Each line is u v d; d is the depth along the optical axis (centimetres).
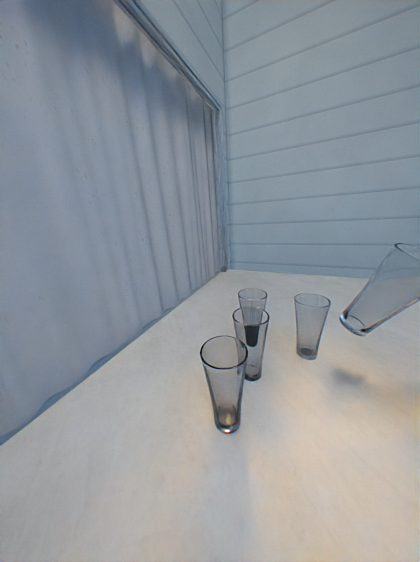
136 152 54.3
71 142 38.4
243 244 147.0
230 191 139.5
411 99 90.0
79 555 19.9
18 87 31.0
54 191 36.4
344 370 39.8
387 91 92.5
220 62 113.4
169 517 22.0
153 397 36.9
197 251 87.7
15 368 32.5
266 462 26.2
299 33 100.0
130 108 51.6
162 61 60.4
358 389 35.6
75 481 25.7
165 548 20.0
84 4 38.7
